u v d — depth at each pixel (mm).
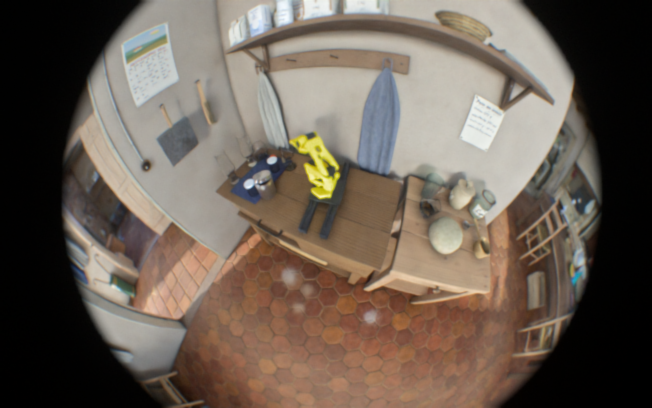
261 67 607
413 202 655
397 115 541
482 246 452
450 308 855
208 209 963
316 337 844
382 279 645
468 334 621
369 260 503
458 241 447
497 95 279
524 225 1166
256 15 264
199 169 810
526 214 1011
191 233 835
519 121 266
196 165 778
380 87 482
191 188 782
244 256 1274
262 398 376
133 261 911
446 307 870
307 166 574
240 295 1029
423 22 170
